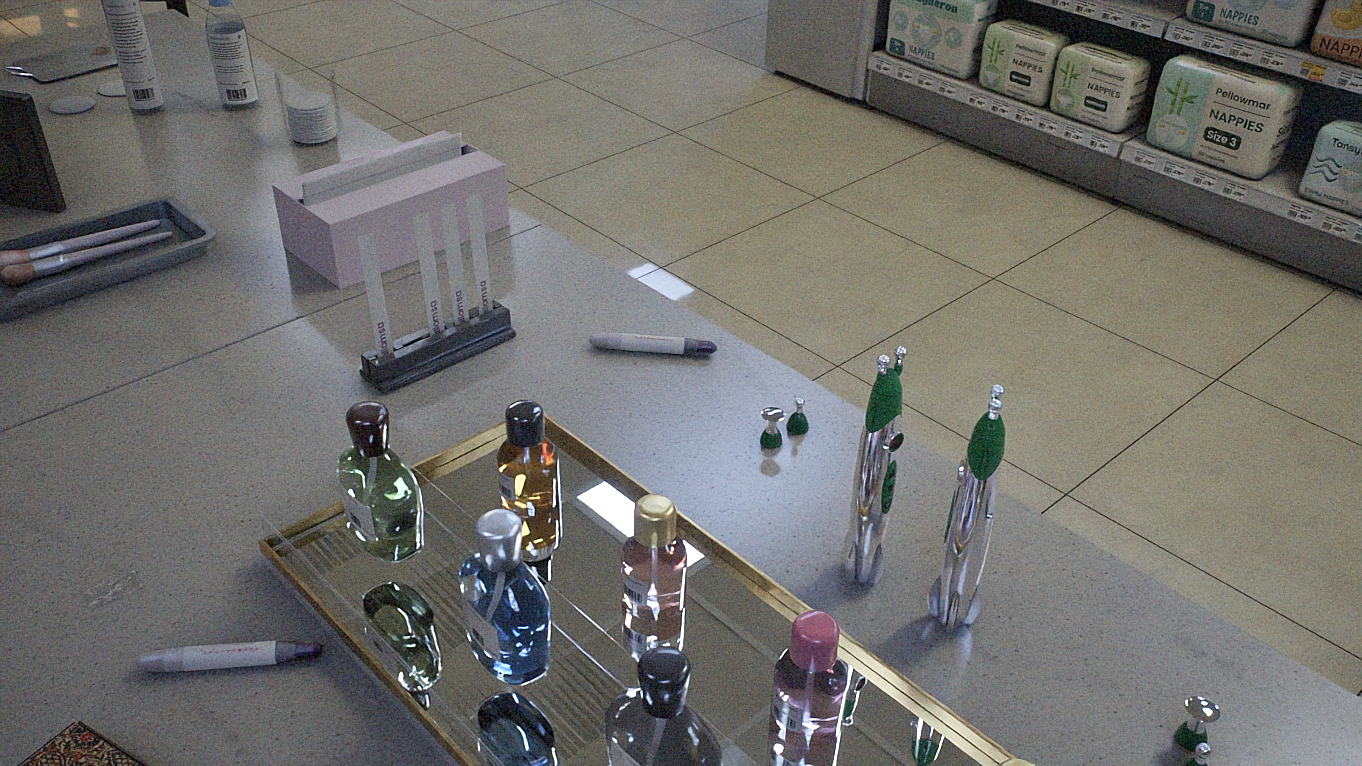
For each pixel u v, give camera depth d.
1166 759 0.806
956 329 2.939
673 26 4.639
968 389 2.737
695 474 1.035
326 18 4.636
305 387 1.128
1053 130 3.509
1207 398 2.724
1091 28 3.827
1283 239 3.172
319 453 1.050
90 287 1.252
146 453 1.047
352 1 4.800
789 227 3.347
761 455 1.058
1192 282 3.136
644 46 4.461
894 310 3.005
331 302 1.250
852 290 3.080
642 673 0.648
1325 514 2.413
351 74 4.190
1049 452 2.557
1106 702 0.844
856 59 3.975
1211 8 3.158
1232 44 3.131
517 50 4.406
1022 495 2.442
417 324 1.219
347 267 1.265
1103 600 0.923
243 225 1.379
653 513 0.842
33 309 1.224
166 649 0.848
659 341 1.174
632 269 3.148
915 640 0.886
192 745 0.803
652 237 3.289
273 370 1.150
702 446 1.066
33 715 0.821
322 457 1.046
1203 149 3.235
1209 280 3.146
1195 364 2.832
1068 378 2.778
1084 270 3.179
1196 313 3.014
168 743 0.804
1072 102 3.457
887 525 0.905
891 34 3.842
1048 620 0.905
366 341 1.192
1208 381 2.777
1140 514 2.402
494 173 1.343
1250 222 3.219
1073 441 2.589
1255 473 2.512
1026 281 3.129
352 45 4.413
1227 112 3.147
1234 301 3.063
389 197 1.278
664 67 4.297
